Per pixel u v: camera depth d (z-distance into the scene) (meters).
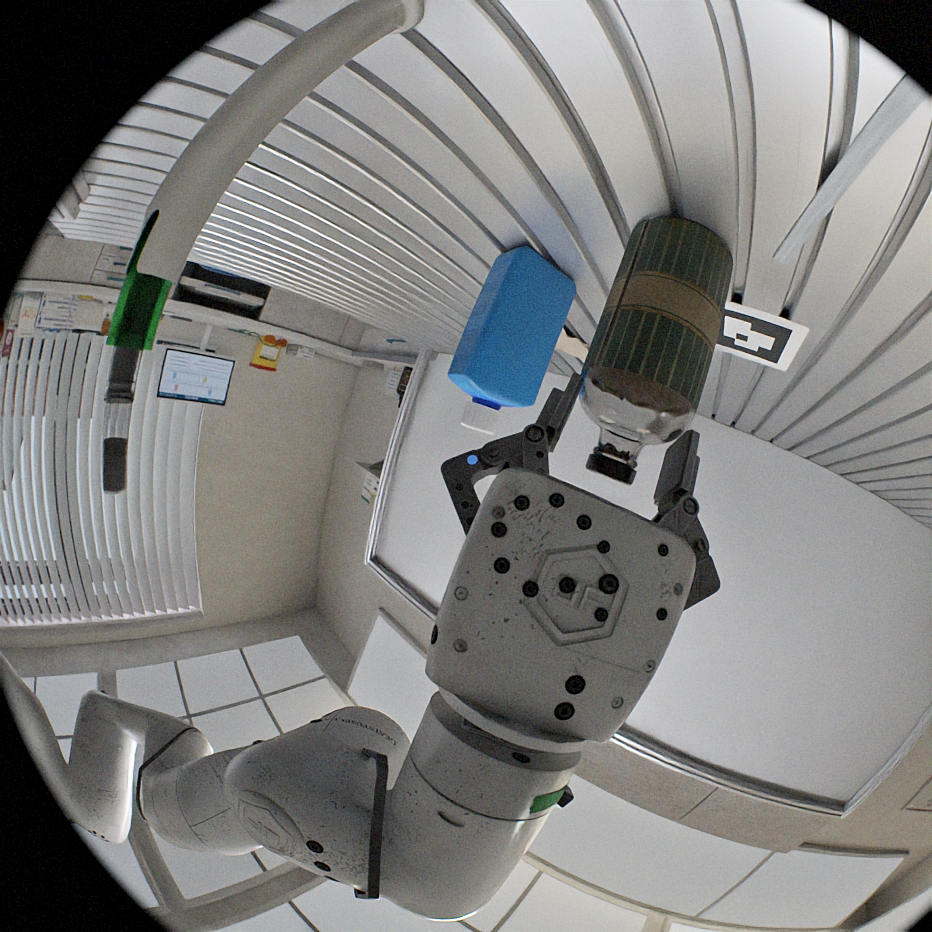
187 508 1.284
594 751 0.878
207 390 1.089
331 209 0.181
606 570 0.123
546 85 0.060
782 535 0.493
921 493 0.247
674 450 0.176
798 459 0.477
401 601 1.781
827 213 0.066
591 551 0.125
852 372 0.184
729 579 0.541
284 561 2.053
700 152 0.076
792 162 0.053
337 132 0.082
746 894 0.542
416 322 0.585
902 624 0.339
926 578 0.314
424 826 0.080
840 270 0.095
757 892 0.520
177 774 0.065
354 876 0.057
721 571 0.549
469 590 0.117
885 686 0.338
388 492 0.965
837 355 0.169
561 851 1.032
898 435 0.194
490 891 0.073
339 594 2.177
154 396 0.879
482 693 0.107
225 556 1.575
